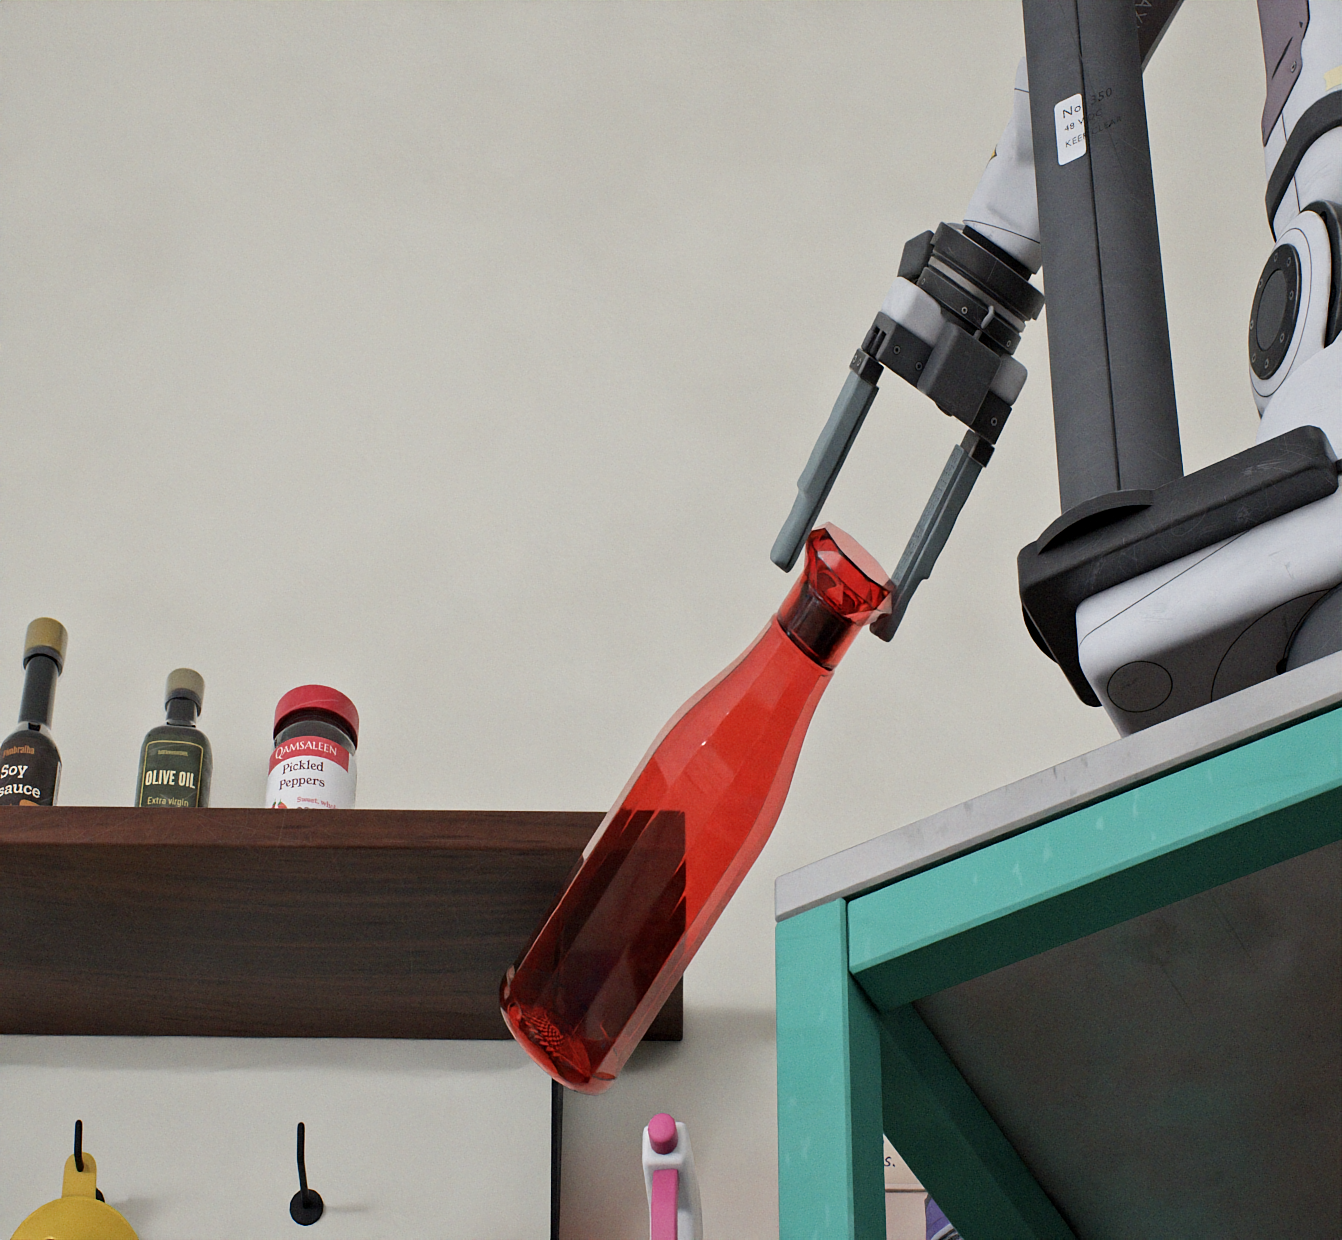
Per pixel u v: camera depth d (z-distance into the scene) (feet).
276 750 6.952
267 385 8.034
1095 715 7.482
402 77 8.625
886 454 7.911
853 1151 3.503
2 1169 6.841
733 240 8.300
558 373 8.055
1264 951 3.735
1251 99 8.576
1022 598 4.309
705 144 8.488
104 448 7.924
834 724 7.469
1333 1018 3.817
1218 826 3.456
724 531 7.780
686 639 7.603
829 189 8.398
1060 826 3.565
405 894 6.686
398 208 8.363
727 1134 6.885
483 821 6.622
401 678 7.542
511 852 6.594
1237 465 4.200
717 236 8.308
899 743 7.439
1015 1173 3.963
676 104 8.568
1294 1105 3.931
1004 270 5.903
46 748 6.928
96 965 6.855
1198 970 3.760
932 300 5.942
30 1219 6.655
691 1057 6.988
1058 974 3.768
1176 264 8.253
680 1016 6.947
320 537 7.771
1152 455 4.380
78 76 8.628
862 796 7.359
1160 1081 3.903
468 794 7.363
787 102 8.572
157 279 8.229
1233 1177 4.032
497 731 7.459
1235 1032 3.837
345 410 7.989
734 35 8.711
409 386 8.032
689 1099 6.931
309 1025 6.983
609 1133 6.887
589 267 8.250
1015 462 7.896
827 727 7.464
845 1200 3.467
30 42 8.699
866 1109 3.569
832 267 8.249
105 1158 6.855
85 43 8.697
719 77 8.624
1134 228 4.613
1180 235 8.308
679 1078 6.959
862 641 7.599
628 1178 6.828
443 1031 6.992
